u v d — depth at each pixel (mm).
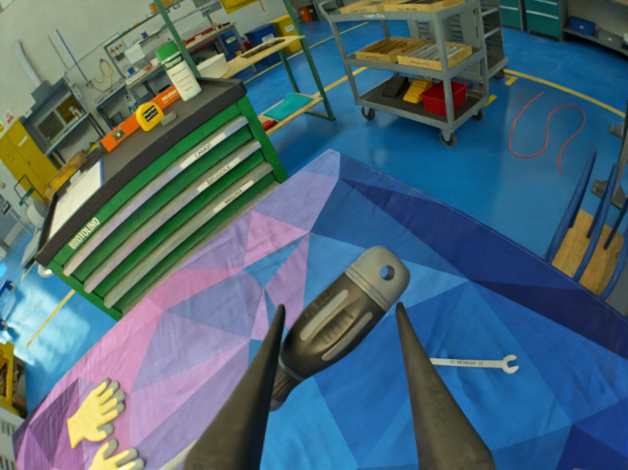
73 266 589
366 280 147
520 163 1454
